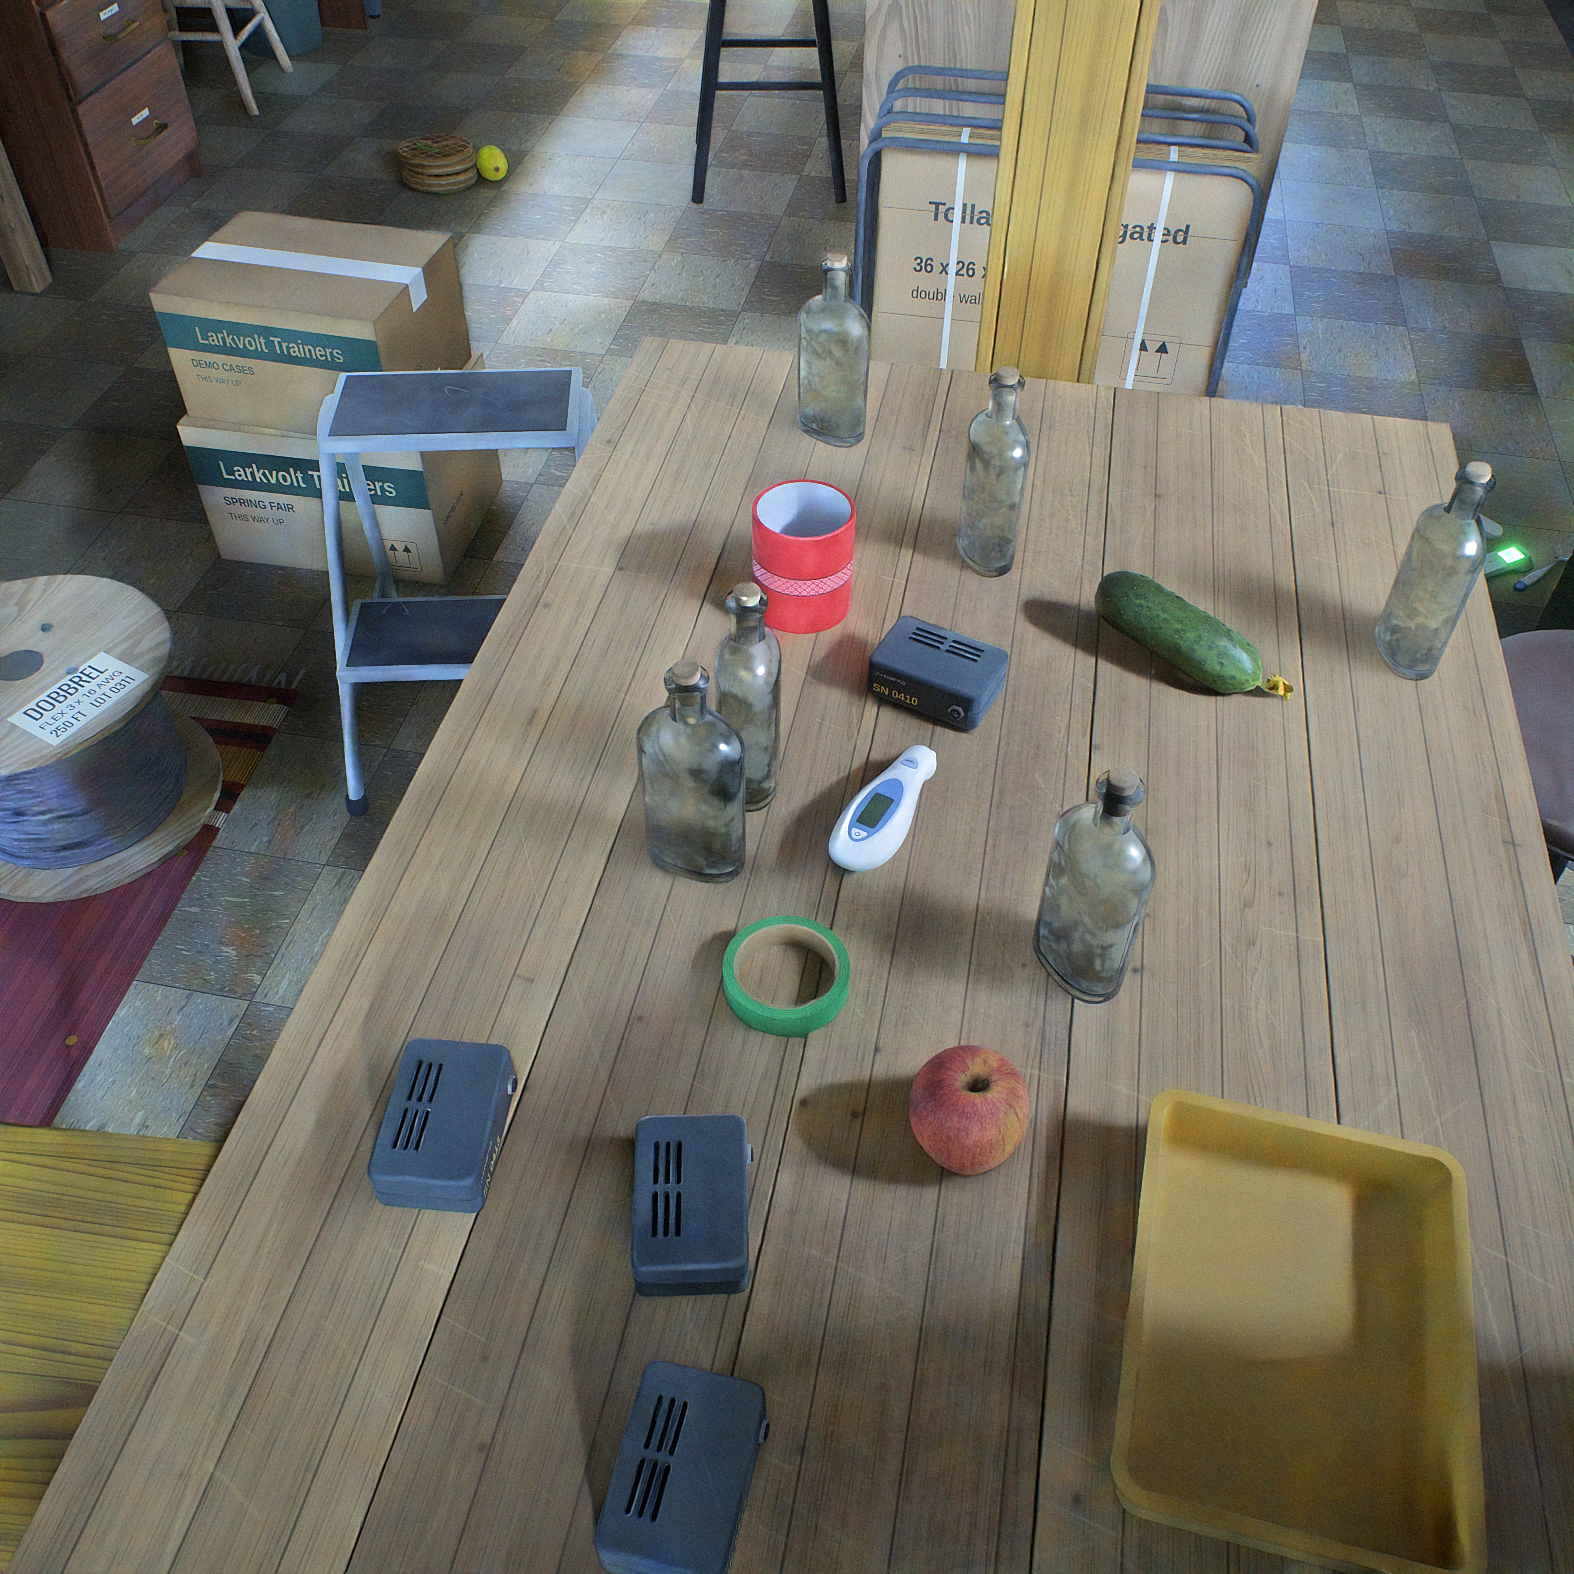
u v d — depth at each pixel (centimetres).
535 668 112.3
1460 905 96.3
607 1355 75.1
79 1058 173.4
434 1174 78.1
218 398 220.4
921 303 264.0
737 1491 66.9
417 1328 76.0
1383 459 133.1
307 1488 70.4
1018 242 135.7
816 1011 88.0
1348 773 104.9
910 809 98.3
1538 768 139.1
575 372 192.0
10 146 304.2
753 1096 85.9
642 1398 69.9
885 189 250.2
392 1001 90.5
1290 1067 87.5
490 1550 68.5
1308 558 122.6
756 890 97.0
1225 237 244.5
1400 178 349.5
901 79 264.1
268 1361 74.7
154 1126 167.5
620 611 117.2
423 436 181.2
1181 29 257.5
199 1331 75.8
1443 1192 77.9
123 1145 115.1
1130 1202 81.3
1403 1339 75.4
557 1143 83.7
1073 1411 73.2
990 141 240.9
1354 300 306.5
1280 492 129.3
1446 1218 76.6
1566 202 341.3
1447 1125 84.8
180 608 232.9
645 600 118.2
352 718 196.9
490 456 249.3
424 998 90.7
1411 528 125.7
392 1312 76.6
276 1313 76.5
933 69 261.7
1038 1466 71.8
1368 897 96.8
